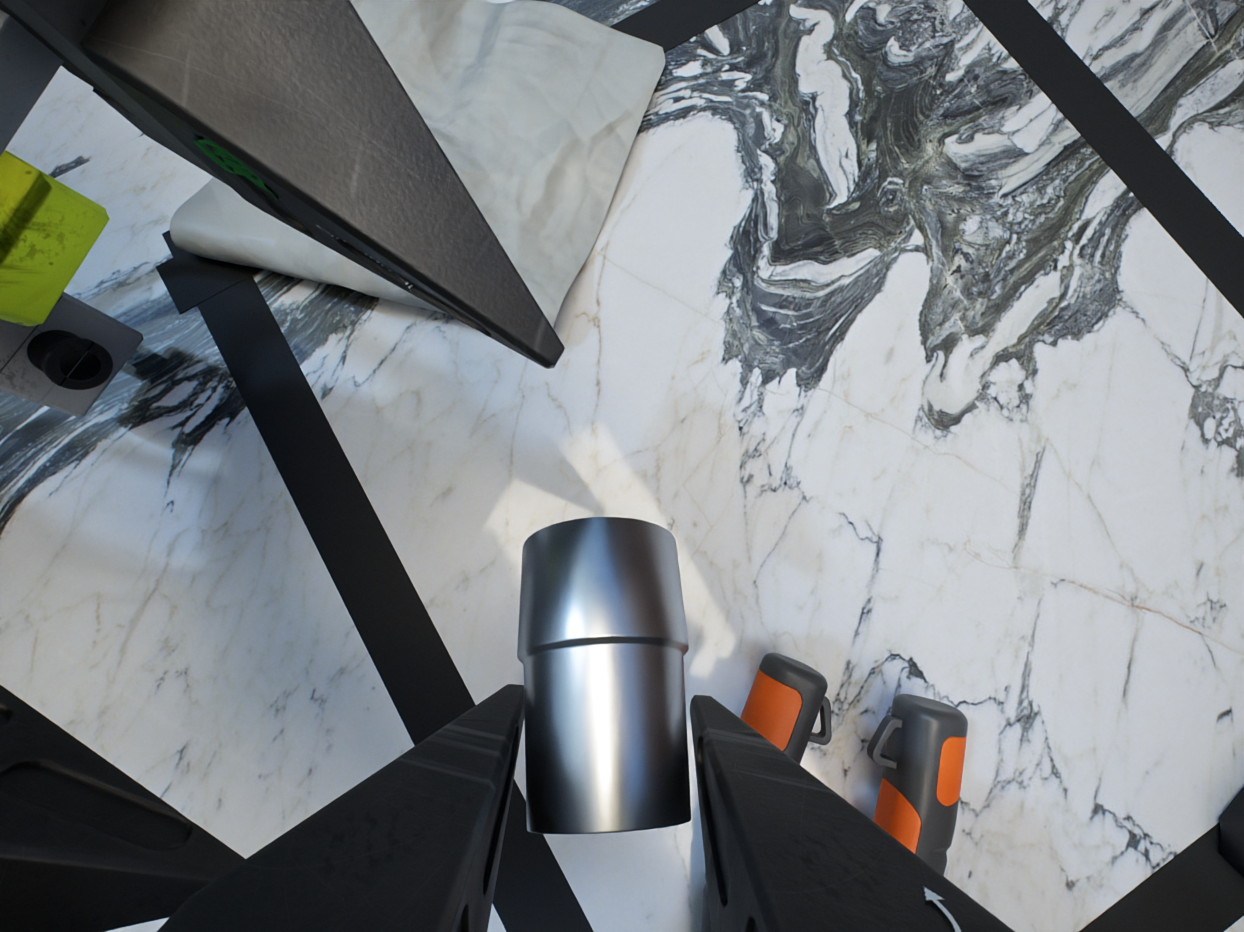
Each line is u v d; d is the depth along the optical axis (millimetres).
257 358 205
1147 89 223
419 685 183
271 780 178
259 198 80
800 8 232
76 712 182
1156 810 175
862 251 211
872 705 181
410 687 183
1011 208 214
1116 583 188
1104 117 221
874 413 199
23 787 73
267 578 190
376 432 199
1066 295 207
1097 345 203
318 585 189
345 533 193
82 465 198
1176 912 169
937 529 191
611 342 205
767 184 217
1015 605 186
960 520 192
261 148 63
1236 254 209
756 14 231
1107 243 211
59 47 60
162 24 58
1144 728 179
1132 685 182
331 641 186
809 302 207
